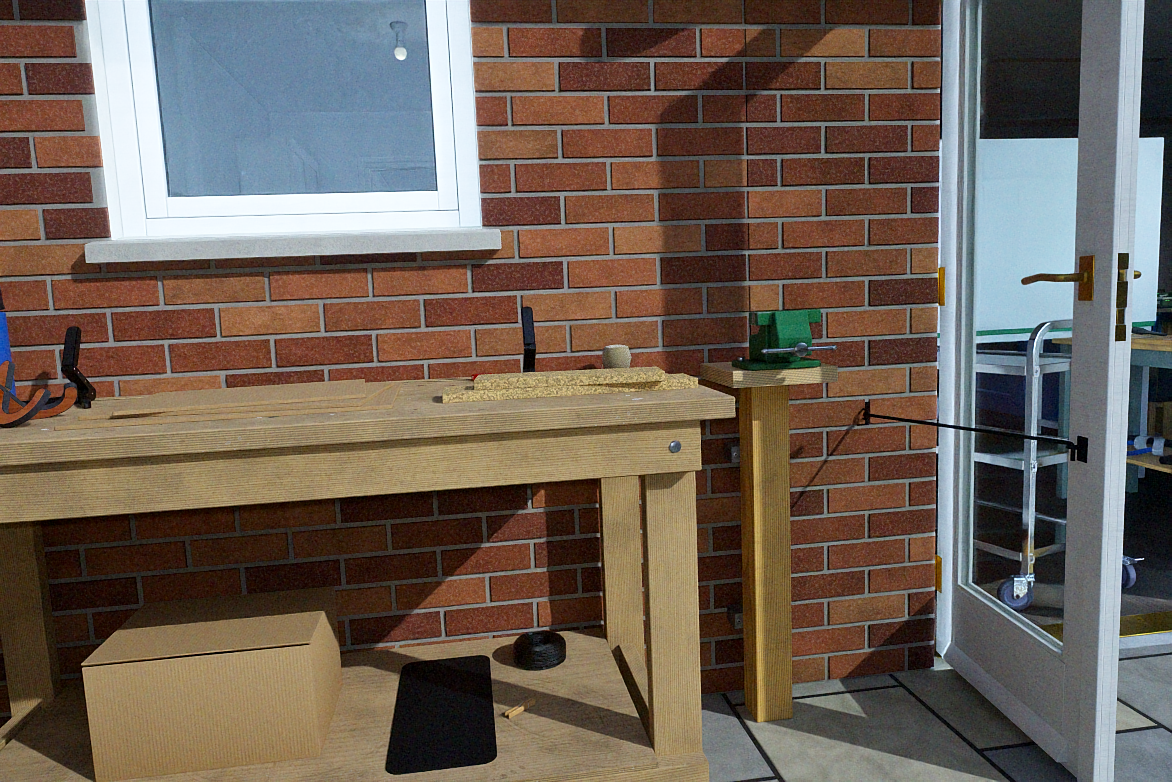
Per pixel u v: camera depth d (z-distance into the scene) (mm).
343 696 1666
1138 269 3818
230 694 1410
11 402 1366
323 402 1358
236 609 1587
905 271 2001
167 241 1715
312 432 1219
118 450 1181
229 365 1791
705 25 1863
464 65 1853
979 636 1985
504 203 1839
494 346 1872
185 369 1778
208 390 1584
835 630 2084
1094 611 1533
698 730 1430
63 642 1806
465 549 1916
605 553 1860
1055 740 1682
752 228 1931
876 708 1957
